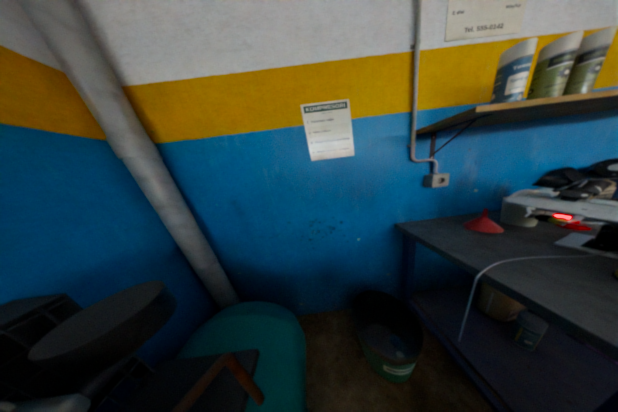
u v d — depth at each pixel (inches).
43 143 14.05
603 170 14.16
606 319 9.70
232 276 32.01
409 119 22.81
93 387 7.37
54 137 14.77
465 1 18.31
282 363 16.09
